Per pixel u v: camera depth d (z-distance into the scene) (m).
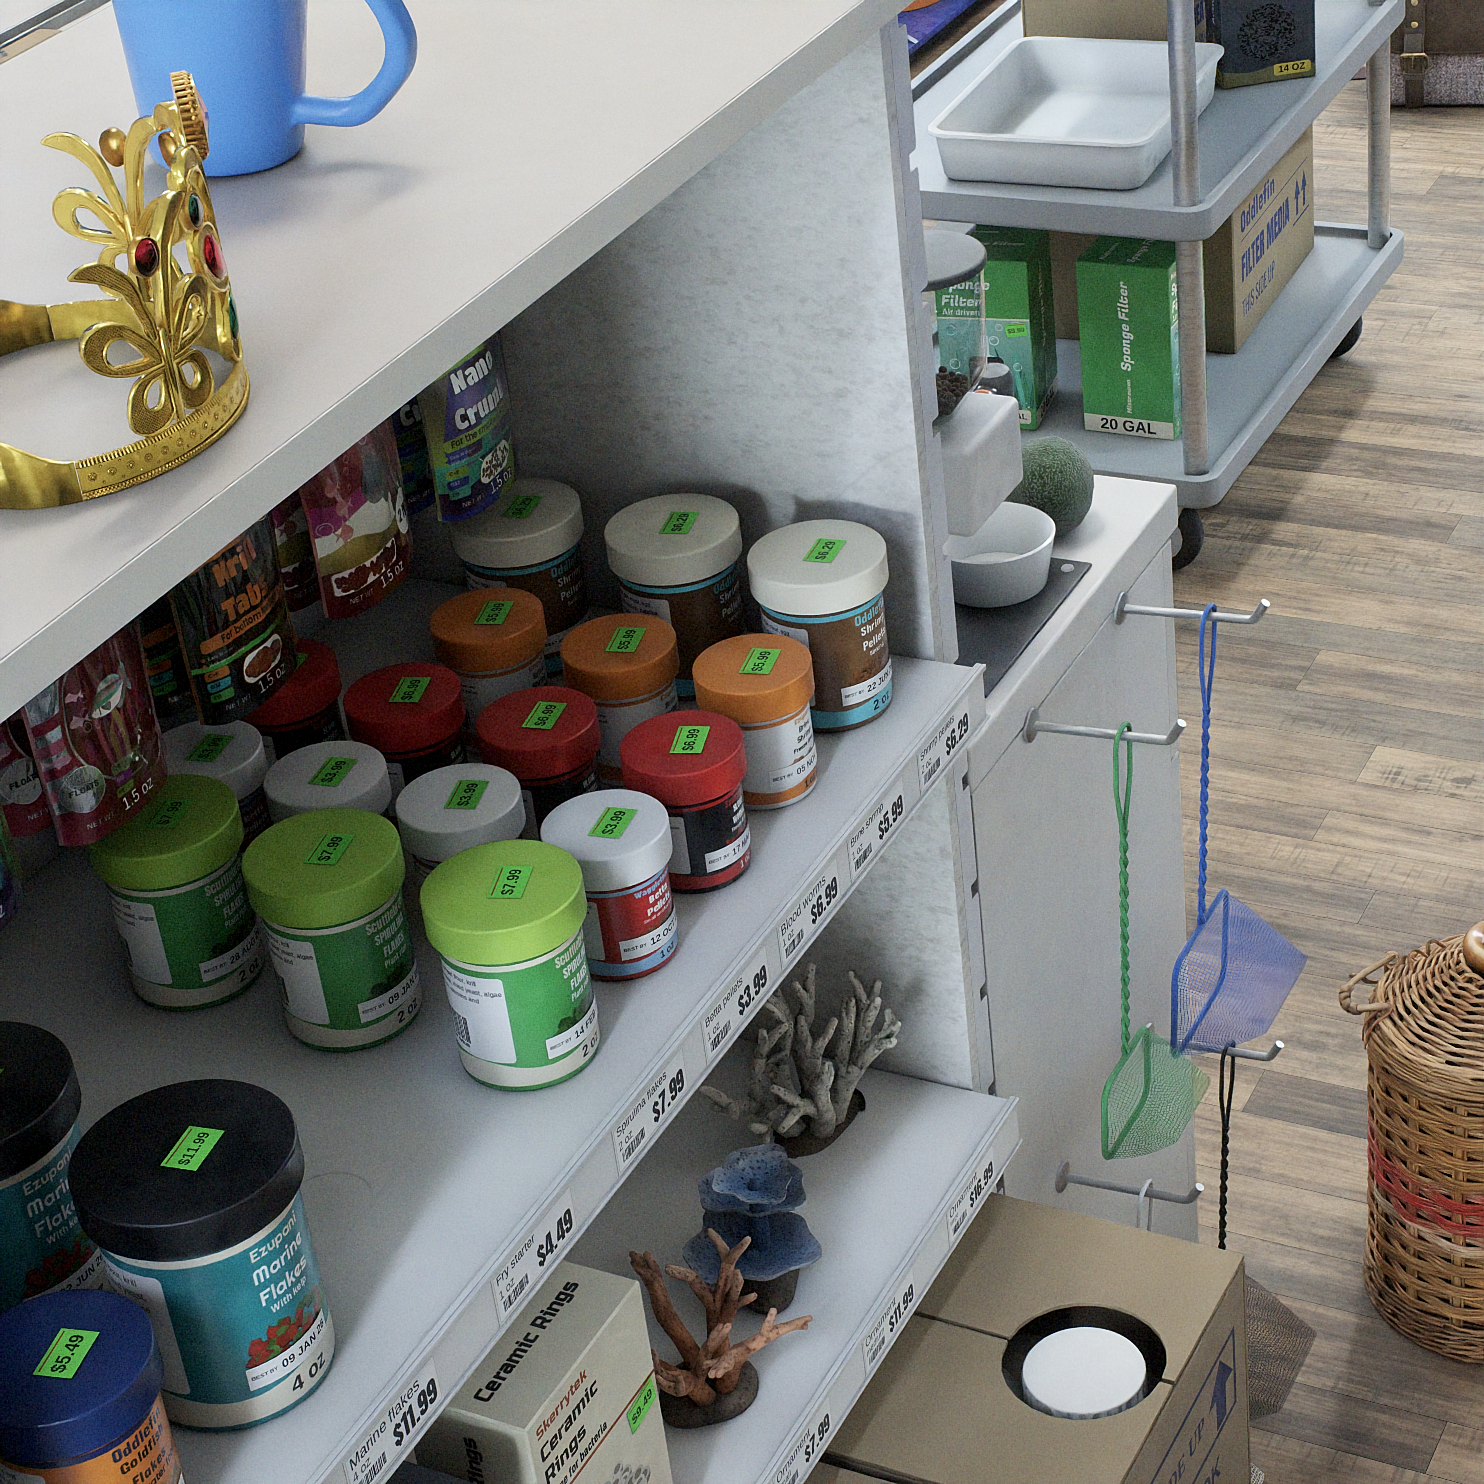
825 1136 1.810
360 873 1.385
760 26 1.401
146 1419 1.129
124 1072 1.435
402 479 1.602
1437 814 2.984
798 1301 1.696
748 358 1.636
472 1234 1.306
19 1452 1.104
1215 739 3.146
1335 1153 2.568
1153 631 2.006
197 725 1.559
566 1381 1.419
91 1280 1.274
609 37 1.411
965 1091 1.839
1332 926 2.844
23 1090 1.237
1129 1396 1.719
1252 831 2.994
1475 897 2.859
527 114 1.333
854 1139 1.812
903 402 1.604
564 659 1.576
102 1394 1.106
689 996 1.437
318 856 1.401
